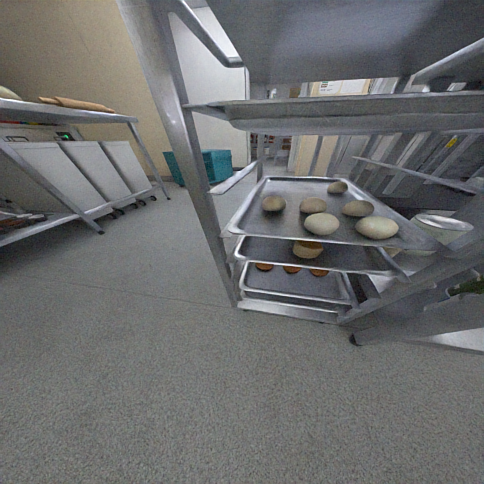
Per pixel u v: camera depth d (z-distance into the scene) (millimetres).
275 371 470
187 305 659
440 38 240
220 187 203
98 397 425
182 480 321
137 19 90
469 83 400
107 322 600
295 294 420
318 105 124
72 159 1030
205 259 911
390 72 364
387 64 324
